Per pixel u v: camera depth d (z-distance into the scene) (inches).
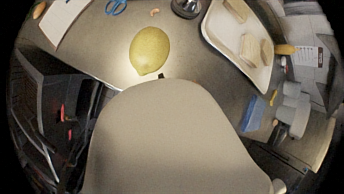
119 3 5.90
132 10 6.70
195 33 9.05
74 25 4.90
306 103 15.60
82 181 30.44
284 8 6.52
